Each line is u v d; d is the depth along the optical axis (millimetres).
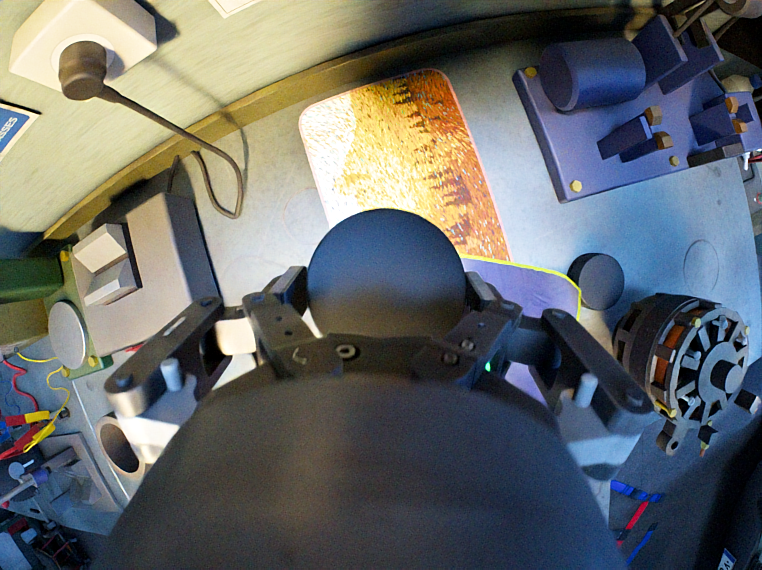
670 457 1273
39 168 270
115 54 162
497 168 389
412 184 398
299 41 295
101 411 492
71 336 432
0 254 378
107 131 292
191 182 424
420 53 359
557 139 349
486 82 376
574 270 378
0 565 1220
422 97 383
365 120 393
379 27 309
